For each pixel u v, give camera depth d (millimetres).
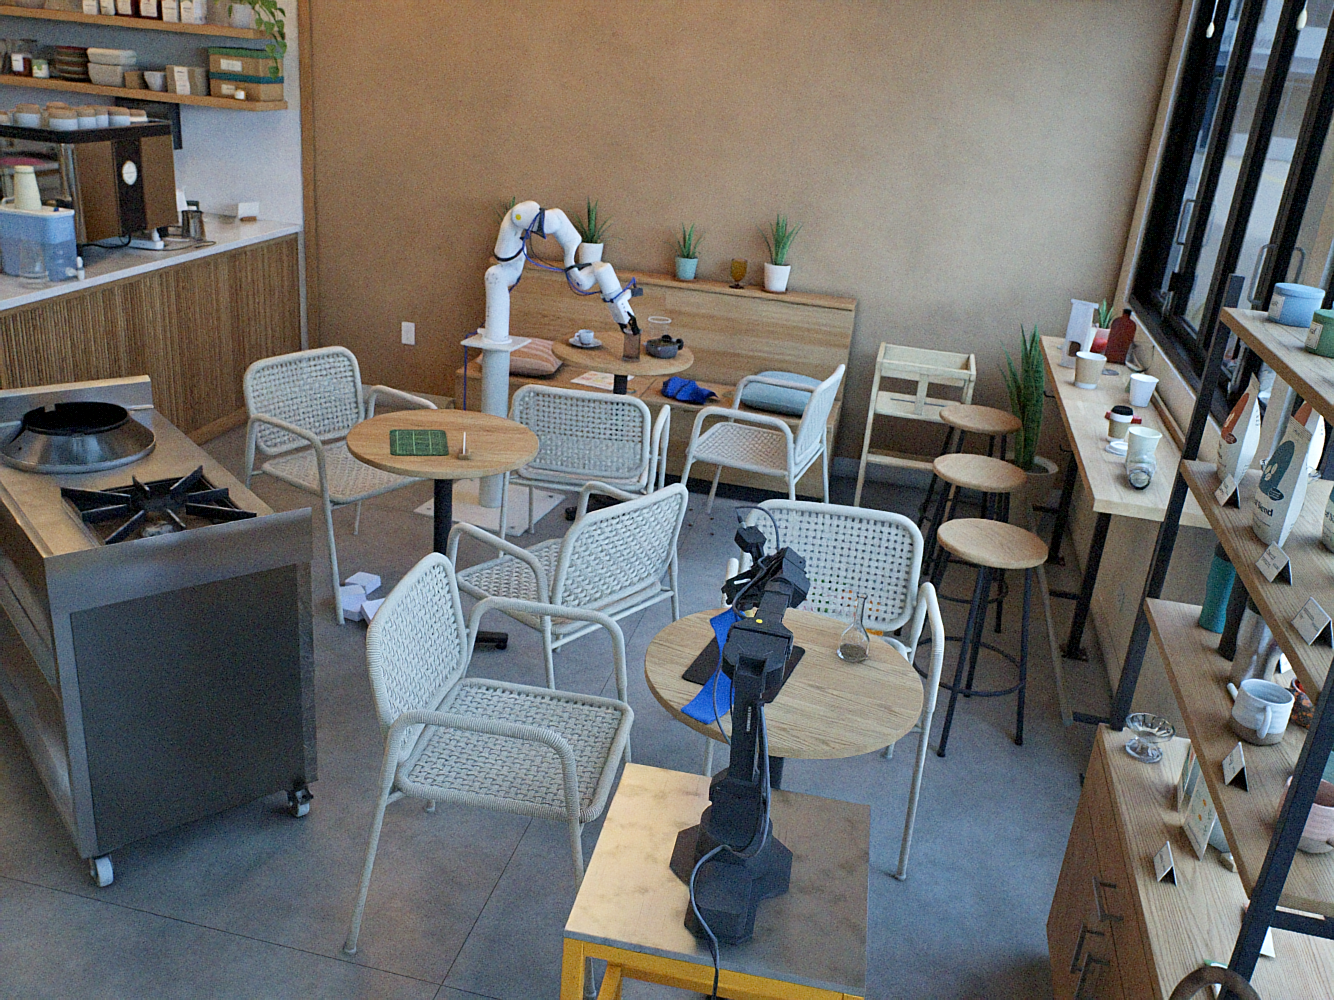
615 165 5596
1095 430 3669
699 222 5602
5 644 3250
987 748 3659
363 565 4489
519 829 3101
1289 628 1642
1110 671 4142
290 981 2555
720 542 4982
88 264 4781
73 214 4467
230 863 2887
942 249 5395
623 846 2023
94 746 2626
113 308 4769
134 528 2722
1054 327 5405
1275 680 2154
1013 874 3099
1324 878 1623
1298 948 1970
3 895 2722
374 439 3638
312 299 6186
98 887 2772
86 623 2518
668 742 3541
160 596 2604
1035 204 5238
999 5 4993
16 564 2658
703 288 5543
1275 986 1882
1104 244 5232
